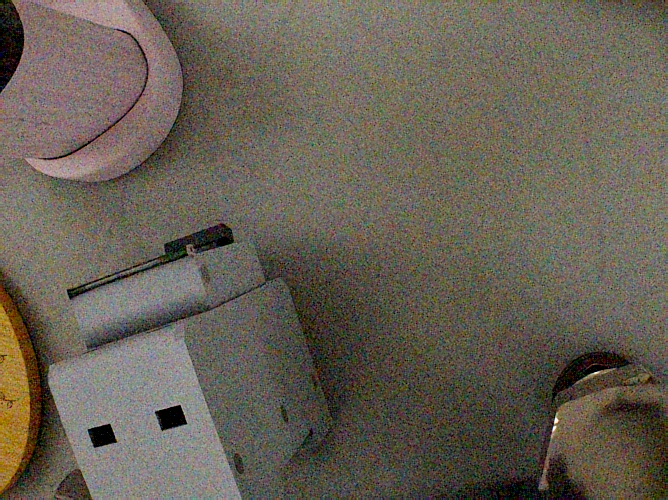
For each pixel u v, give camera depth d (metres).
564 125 0.222
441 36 0.226
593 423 0.173
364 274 0.237
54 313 0.259
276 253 0.242
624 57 0.216
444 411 0.237
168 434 0.164
